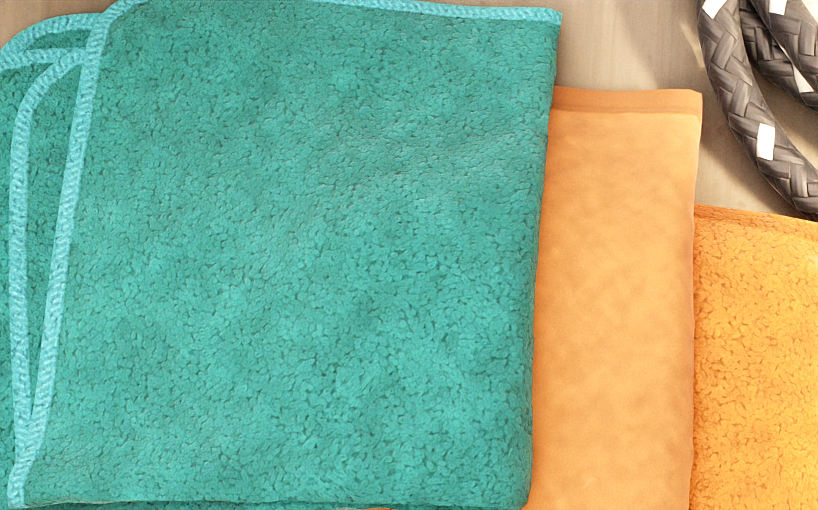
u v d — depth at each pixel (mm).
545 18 483
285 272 447
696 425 444
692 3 492
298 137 465
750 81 475
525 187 451
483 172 454
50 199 470
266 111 470
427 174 455
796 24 473
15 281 465
